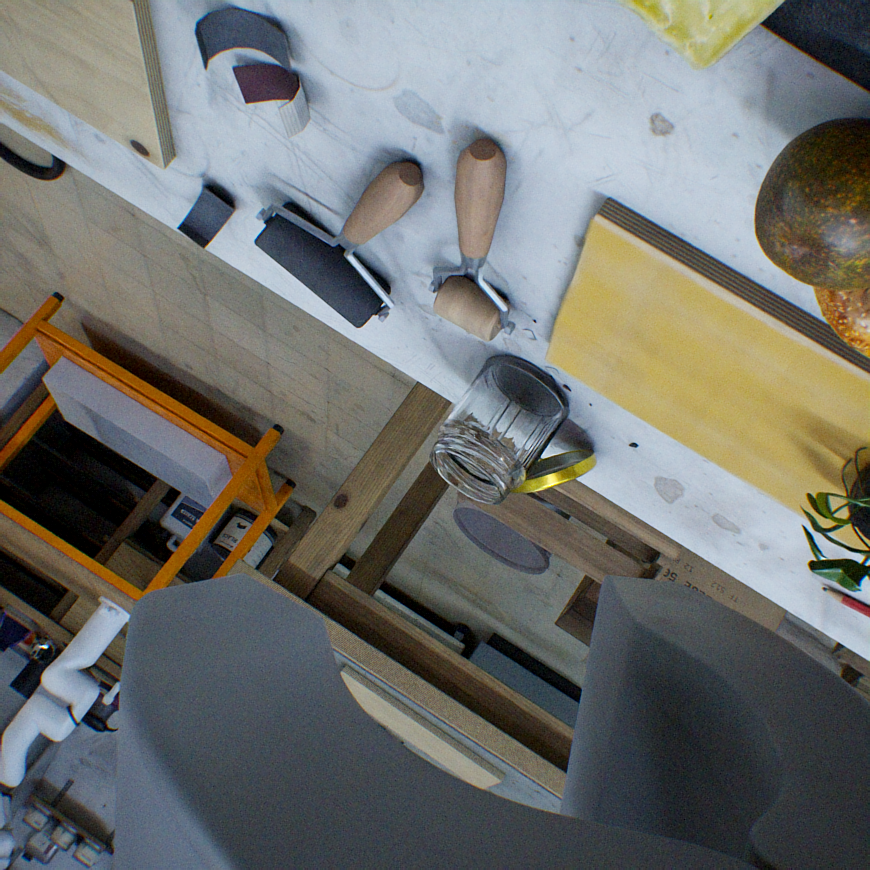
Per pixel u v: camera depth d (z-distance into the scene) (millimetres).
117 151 1090
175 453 4222
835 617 1032
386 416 3616
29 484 5211
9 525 4042
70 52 961
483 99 755
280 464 4505
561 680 4623
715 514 1006
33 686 4721
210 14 821
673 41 583
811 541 789
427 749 2513
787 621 3217
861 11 556
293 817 130
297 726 145
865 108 600
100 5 882
